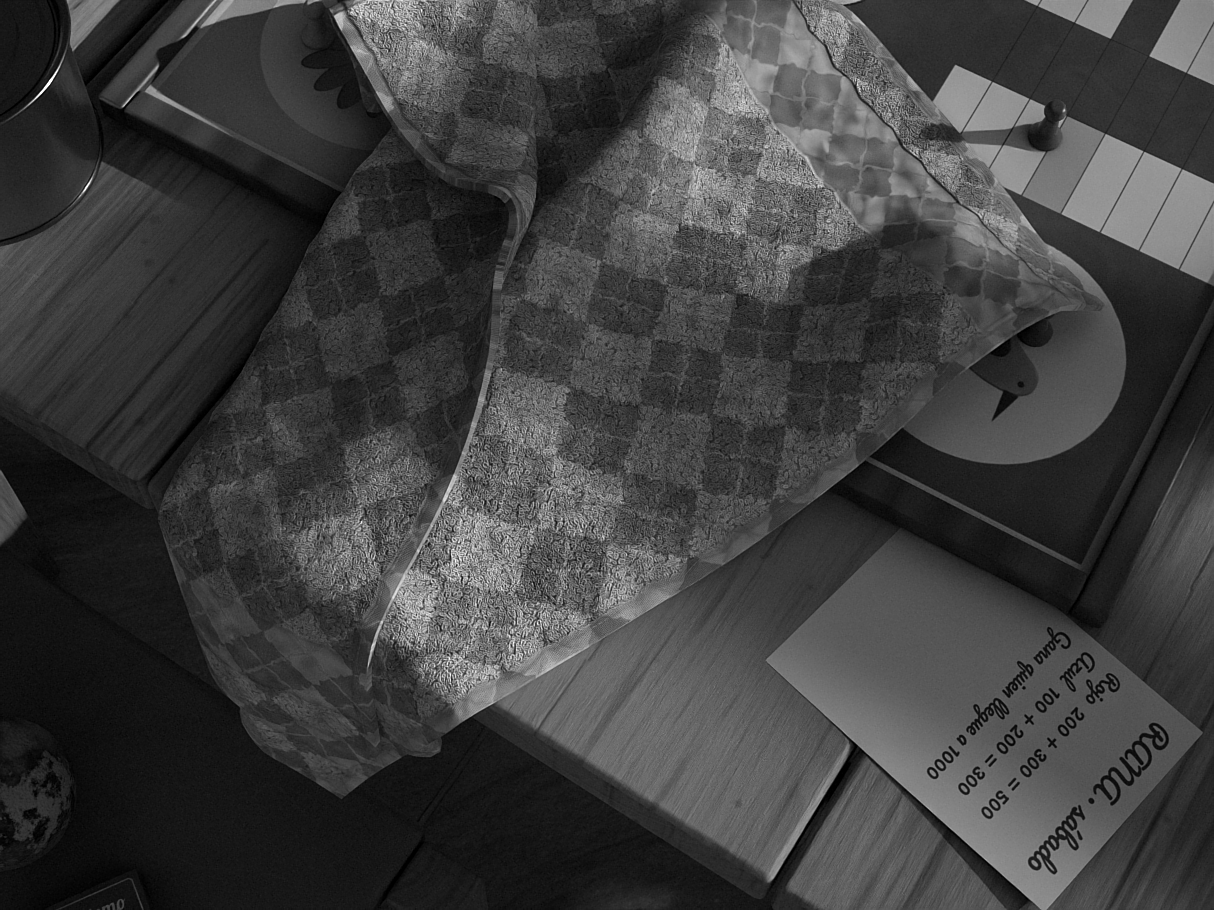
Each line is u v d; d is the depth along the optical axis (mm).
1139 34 865
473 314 761
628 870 1451
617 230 794
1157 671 737
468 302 765
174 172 828
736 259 800
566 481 751
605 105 834
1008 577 745
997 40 861
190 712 1028
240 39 849
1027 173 829
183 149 824
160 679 1035
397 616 723
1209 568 757
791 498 751
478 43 821
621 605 737
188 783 1010
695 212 810
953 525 746
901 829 706
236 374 789
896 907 693
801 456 754
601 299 781
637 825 1467
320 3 830
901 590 749
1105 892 697
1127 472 764
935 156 827
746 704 726
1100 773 717
